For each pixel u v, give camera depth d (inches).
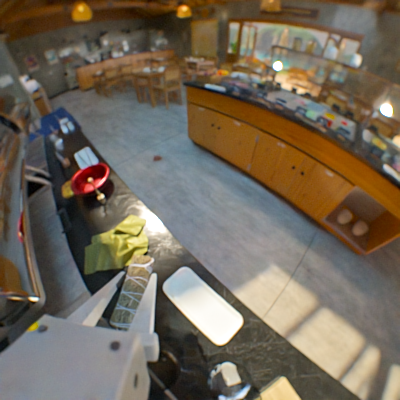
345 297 39.41
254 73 122.33
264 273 46.85
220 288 14.51
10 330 6.11
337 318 35.84
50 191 19.39
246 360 10.43
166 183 69.39
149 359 3.29
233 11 145.19
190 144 87.69
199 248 52.20
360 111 118.12
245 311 13.13
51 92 216.43
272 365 9.94
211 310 13.12
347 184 38.34
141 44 272.10
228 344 11.39
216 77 57.64
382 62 81.95
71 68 214.55
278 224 57.47
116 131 100.87
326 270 45.86
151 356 3.28
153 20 231.01
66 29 159.97
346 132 33.21
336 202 44.23
